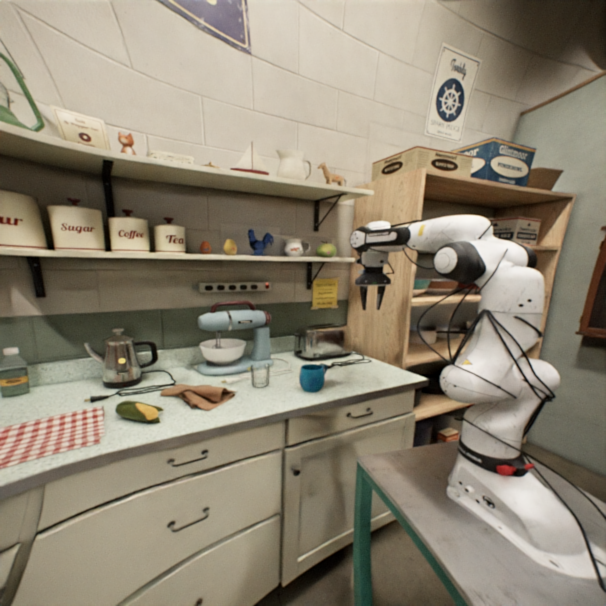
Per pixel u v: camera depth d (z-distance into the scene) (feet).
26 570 2.849
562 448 7.243
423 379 4.543
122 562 3.160
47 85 3.813
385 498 2.638
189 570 3.495
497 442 2.397
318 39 5.029
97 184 4.068
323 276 5.870
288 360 5.268
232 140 4.695
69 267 4.097
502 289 2.223
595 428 6.773
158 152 3.840
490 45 6.535
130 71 4.077
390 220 5.183
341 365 5.011
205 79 4.418
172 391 3.827
